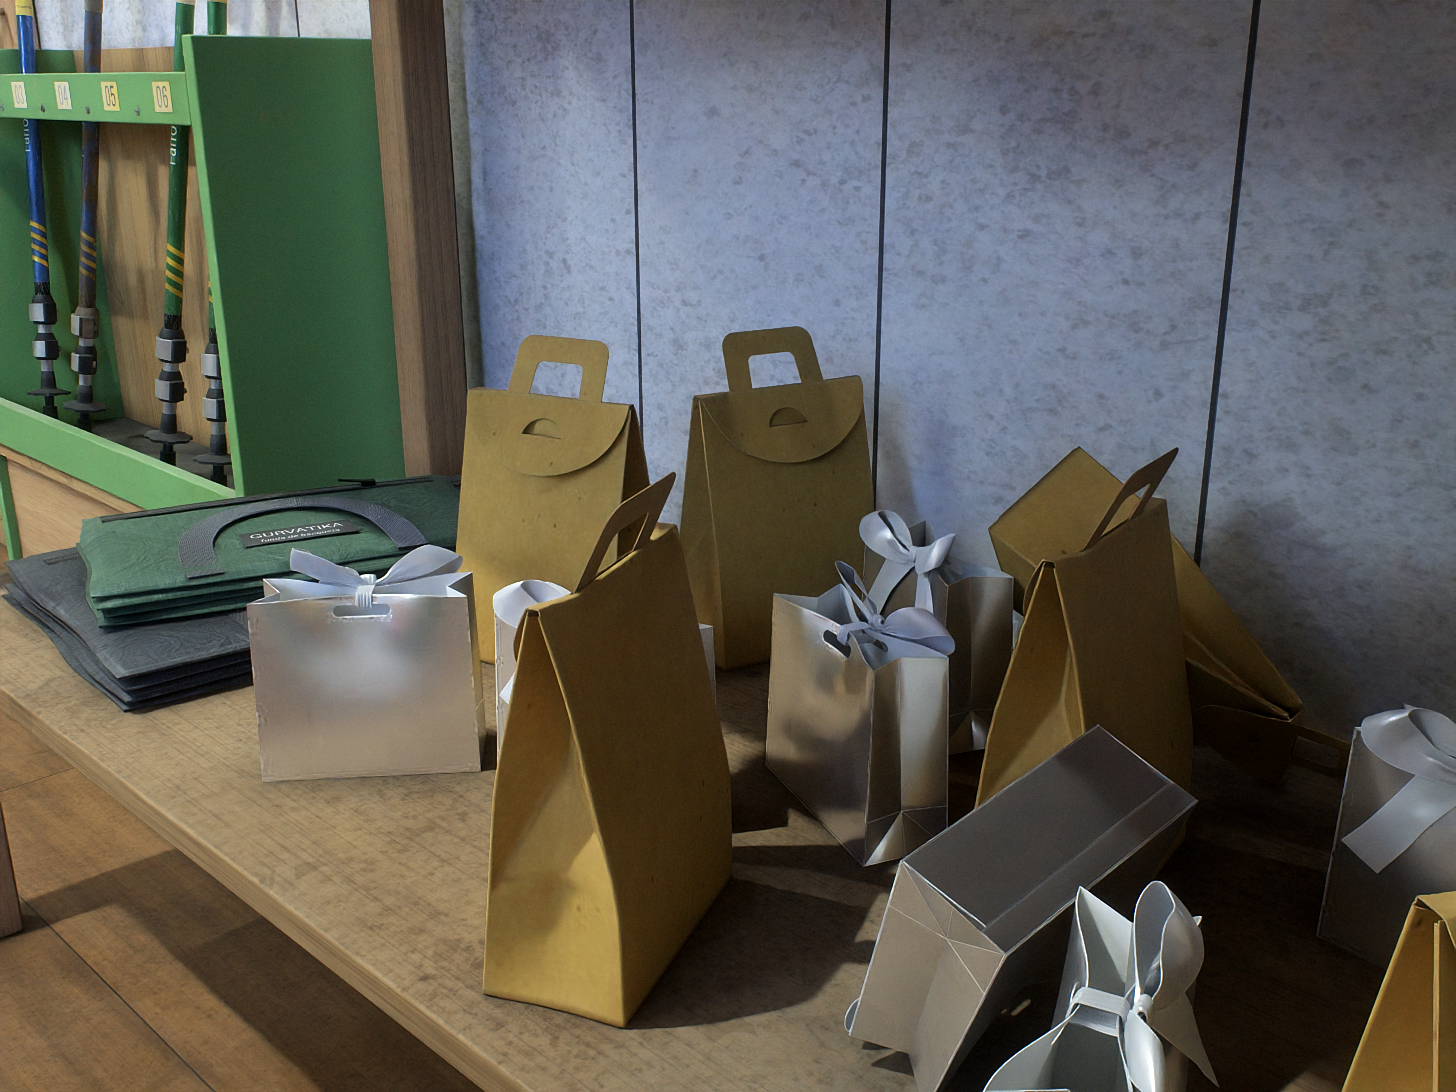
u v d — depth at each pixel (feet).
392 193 4.025
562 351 2.821
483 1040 1.785
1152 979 1.391
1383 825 1.887
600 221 3.800
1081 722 1.864
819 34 3.146
